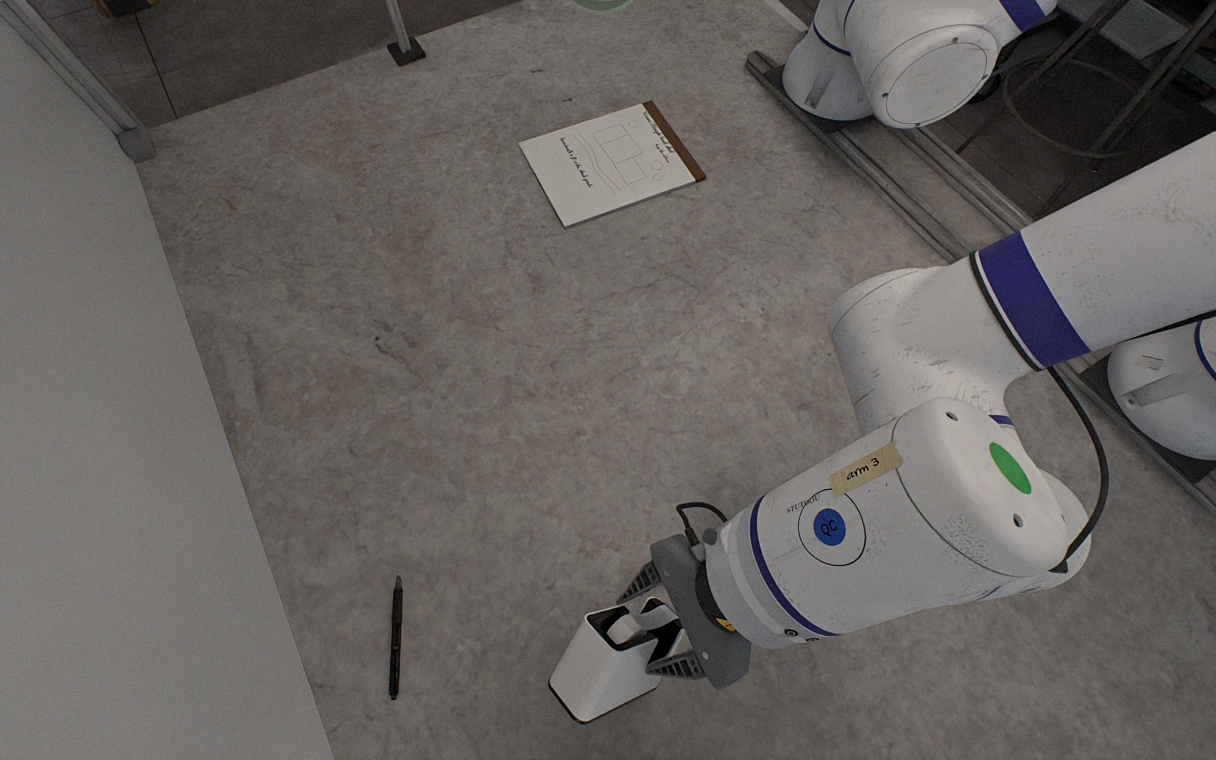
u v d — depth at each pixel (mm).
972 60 741
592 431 797
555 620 691
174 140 1024
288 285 894
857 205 981
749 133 1052
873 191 996
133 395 617
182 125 1040
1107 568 727
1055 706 660
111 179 863
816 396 825
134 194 922
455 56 1133
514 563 719
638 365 842
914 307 417
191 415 720
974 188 967
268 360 837
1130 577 723
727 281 909
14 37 794
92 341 596
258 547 710
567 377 832
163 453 615
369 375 829
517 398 817
